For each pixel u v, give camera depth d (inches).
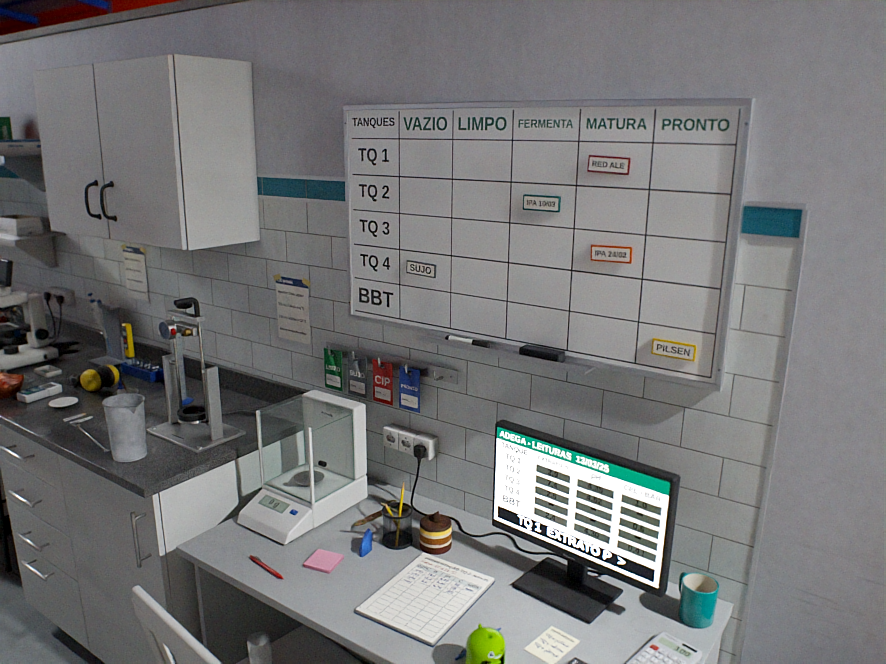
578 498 64.57
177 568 78.49
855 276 54.28
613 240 64.43
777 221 56.71
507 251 71.03
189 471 77.36
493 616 63.76
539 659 58.39
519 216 69.42
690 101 57.79
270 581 68.38
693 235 60.22
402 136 75.38
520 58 66.45
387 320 82.05
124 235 89.54
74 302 123.90
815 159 54.16
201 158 83.08
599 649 59.58
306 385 93.39
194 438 84.41
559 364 67.63
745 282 59.15
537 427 74.13
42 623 104.68
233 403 96.81
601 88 62.65
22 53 117.66
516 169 68.52
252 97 87.61
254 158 89.46
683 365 63.14
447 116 71.68
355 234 82.10
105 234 92.09
